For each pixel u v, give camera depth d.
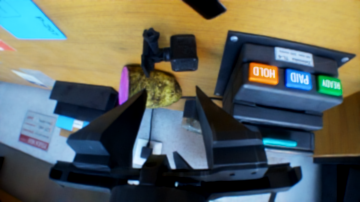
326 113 0.425
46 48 0.306
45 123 0.631
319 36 0.160
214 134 0.091
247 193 0.092
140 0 0.170
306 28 0.156
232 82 0.253
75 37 0.256
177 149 0.553
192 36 0.209
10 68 0.485
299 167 0.088
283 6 0.140
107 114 0.120
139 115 0.150
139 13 0.190
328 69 0.173
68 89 0.492
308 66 0.177
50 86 0.622
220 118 0.104
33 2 0.180
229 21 0.178
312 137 0.208
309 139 0.207
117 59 0.311
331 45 0.166
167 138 0.568
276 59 0.184
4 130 0.643
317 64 0.177
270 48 0.189
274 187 0.088
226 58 0.241
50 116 0.639
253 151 0.087
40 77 0.523
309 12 0.137
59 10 0.194
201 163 0.532
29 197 0.549
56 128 0.619
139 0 0.170
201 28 0.198
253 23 0.172
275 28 0.170
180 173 0.091
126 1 0.173
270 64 0.184
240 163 0.083
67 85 0.498
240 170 0.082
